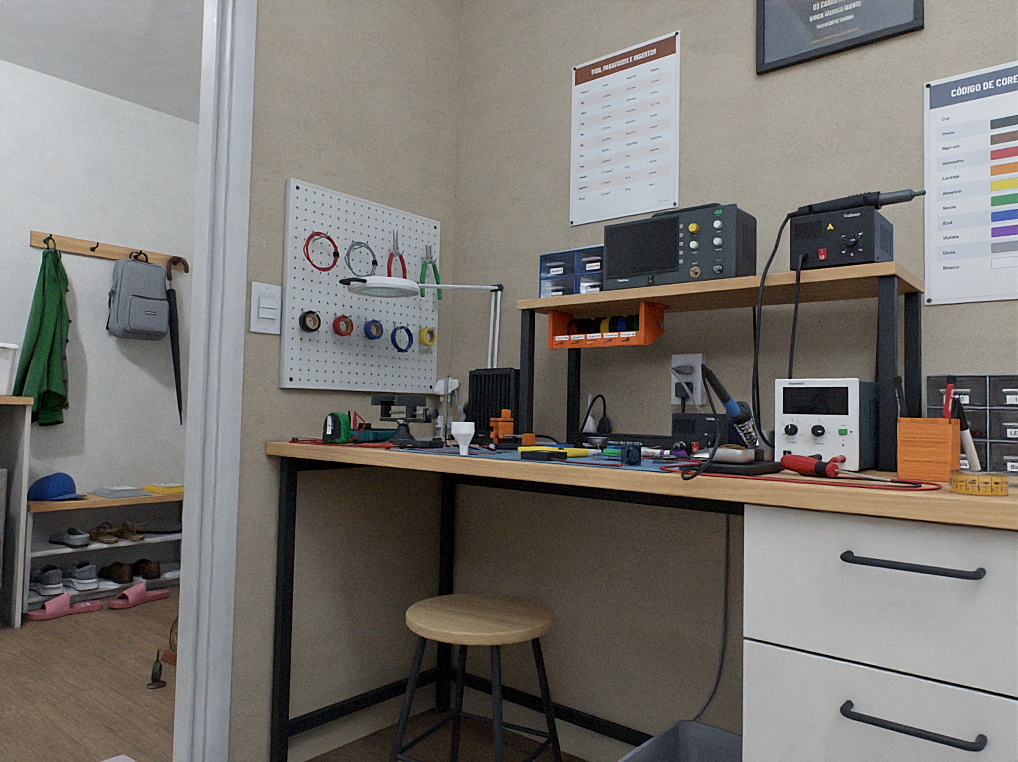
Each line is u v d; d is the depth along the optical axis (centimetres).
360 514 196.3
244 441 170.5
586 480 115.0
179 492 354.2
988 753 81.5
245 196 169.9
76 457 345.4
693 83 175.6
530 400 171.5
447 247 223.3
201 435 167.1
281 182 179.0
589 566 187.9
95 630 282.2
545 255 177.0
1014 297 131.9
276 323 176.5
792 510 96.5
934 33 142.7
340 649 190.8
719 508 161.5
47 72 335.4
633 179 184.5
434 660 216.9
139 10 280.7
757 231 163.6
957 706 83.6
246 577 170.5
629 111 186.2
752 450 107.6
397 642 205.8
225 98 169.1
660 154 179.8
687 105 176.3
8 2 277.0
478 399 185.9
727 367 166.6
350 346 191.7
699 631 167.8
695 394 167.7
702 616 167.5
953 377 102.1
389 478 204.3
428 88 217.9
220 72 171.2
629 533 180.8
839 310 151.6
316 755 184.7
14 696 217.7
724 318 167.6
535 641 160.9
